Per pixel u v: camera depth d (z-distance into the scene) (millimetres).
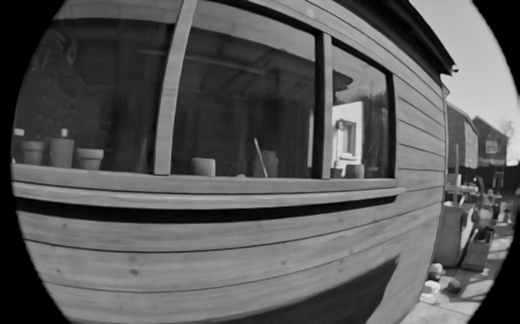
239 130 3257
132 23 1687
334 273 777
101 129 2284
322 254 736
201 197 497
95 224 397
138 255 451
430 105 1263
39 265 291
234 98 3206
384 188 916
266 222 623
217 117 3038
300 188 671
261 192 607
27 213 290
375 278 942
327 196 683
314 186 698
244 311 587
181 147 2929
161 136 478
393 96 972
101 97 2254
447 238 2022
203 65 2581
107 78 2339
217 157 3175
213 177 562
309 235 699
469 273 1611
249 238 595
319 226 721
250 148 3427
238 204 539
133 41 1922
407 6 914
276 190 630
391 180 940
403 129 1014
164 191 482
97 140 2260
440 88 1441
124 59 2133
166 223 489
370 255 897
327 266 757
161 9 1643
